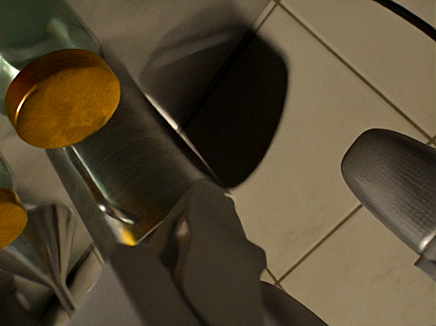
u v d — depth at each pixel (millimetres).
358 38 420
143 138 377
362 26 418
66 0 320
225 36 457
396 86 401
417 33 391
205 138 522
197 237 63
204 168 385
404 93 397
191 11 402
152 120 398
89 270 642
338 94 431
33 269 476
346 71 426
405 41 397
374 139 120
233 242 69
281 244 467
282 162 465
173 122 518
